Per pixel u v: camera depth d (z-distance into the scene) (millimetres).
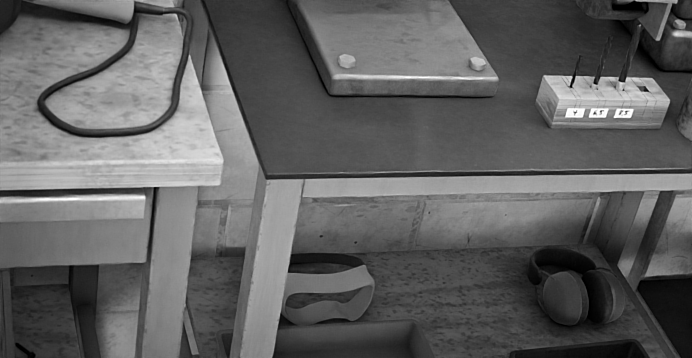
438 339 2025
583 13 1751
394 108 1449
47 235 1217
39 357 1853
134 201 1185
